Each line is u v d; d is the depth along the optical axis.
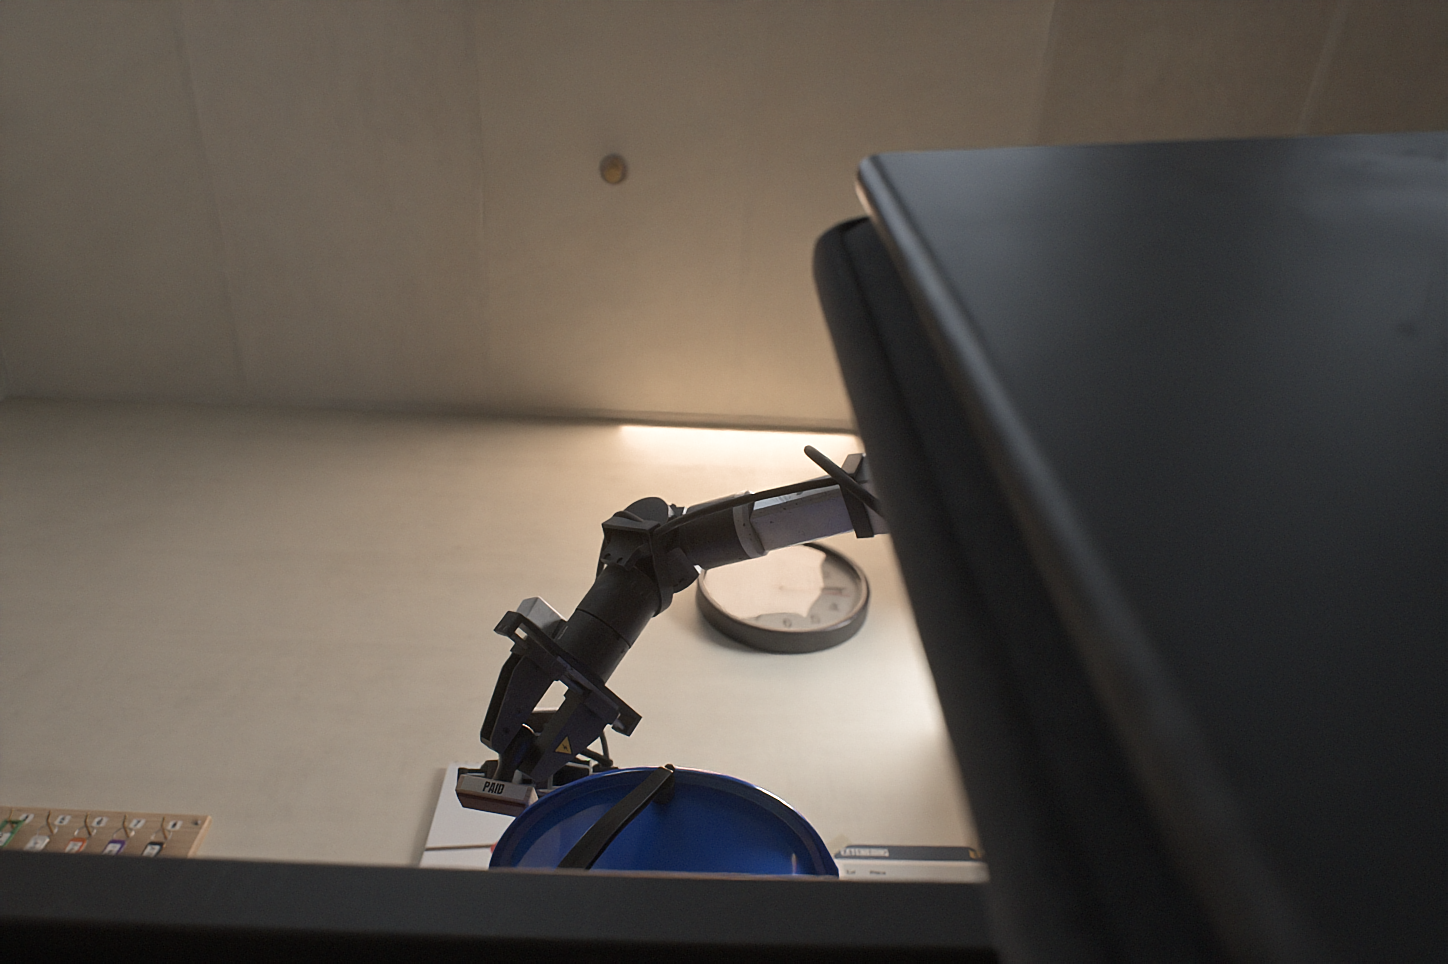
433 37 1.980
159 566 1.774
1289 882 0.107
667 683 1.573
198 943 0.317
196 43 1.977
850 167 2.124
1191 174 0.311
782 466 2.250
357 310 2.274
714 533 0.803
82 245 2.183
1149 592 0.147
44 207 2.138
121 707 1.452
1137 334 0.218
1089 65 2.020
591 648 0.786
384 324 2.292
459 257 2.214
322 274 2.229
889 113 2.068
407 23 1.966
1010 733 0.164
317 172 2.113
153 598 1.690
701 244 2.206
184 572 1.762
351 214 2.161
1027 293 0.240
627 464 2.218
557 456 2.234
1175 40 1.996
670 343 2.325
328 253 2.204
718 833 0.666
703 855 0.647
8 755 1.353
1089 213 0.285
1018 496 0.181
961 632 0.186
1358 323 0.218
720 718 1.509
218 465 2.114
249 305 2.263
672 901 0.335
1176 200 0.291
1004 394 0.201
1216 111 2.068
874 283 0.321
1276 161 0.319
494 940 0.319
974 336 0.224
